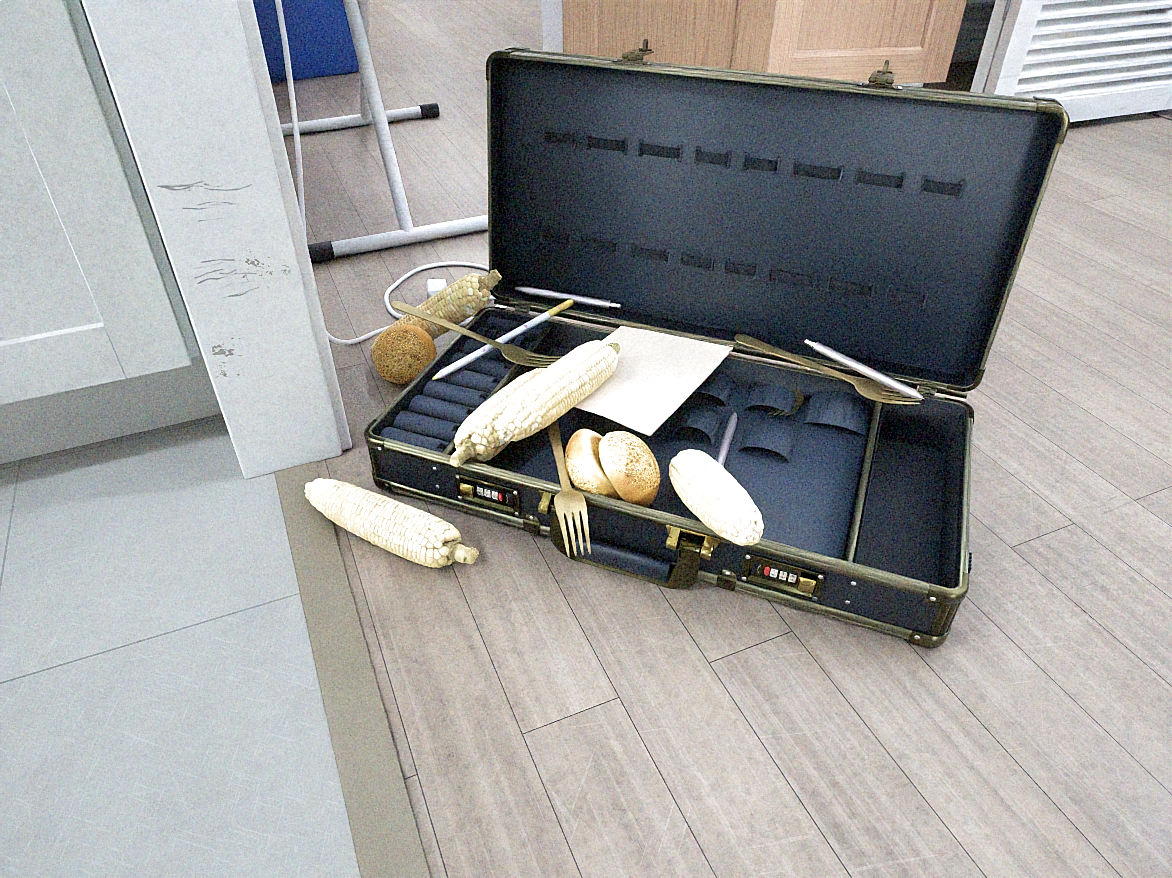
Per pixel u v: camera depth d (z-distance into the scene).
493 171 0.932
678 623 0.715
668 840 0.569
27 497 0.848
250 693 0.663
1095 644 0.695
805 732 0.632
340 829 0.576
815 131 0.803
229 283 0.739
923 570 0.740
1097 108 1.695
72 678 0.675
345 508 0.777
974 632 0.705
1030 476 0.863
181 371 0.910
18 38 0.631
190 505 0.836
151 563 0.774
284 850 0.565
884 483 0.832
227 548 0.789
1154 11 1.614
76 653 0.694
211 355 0.772
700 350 0.912
